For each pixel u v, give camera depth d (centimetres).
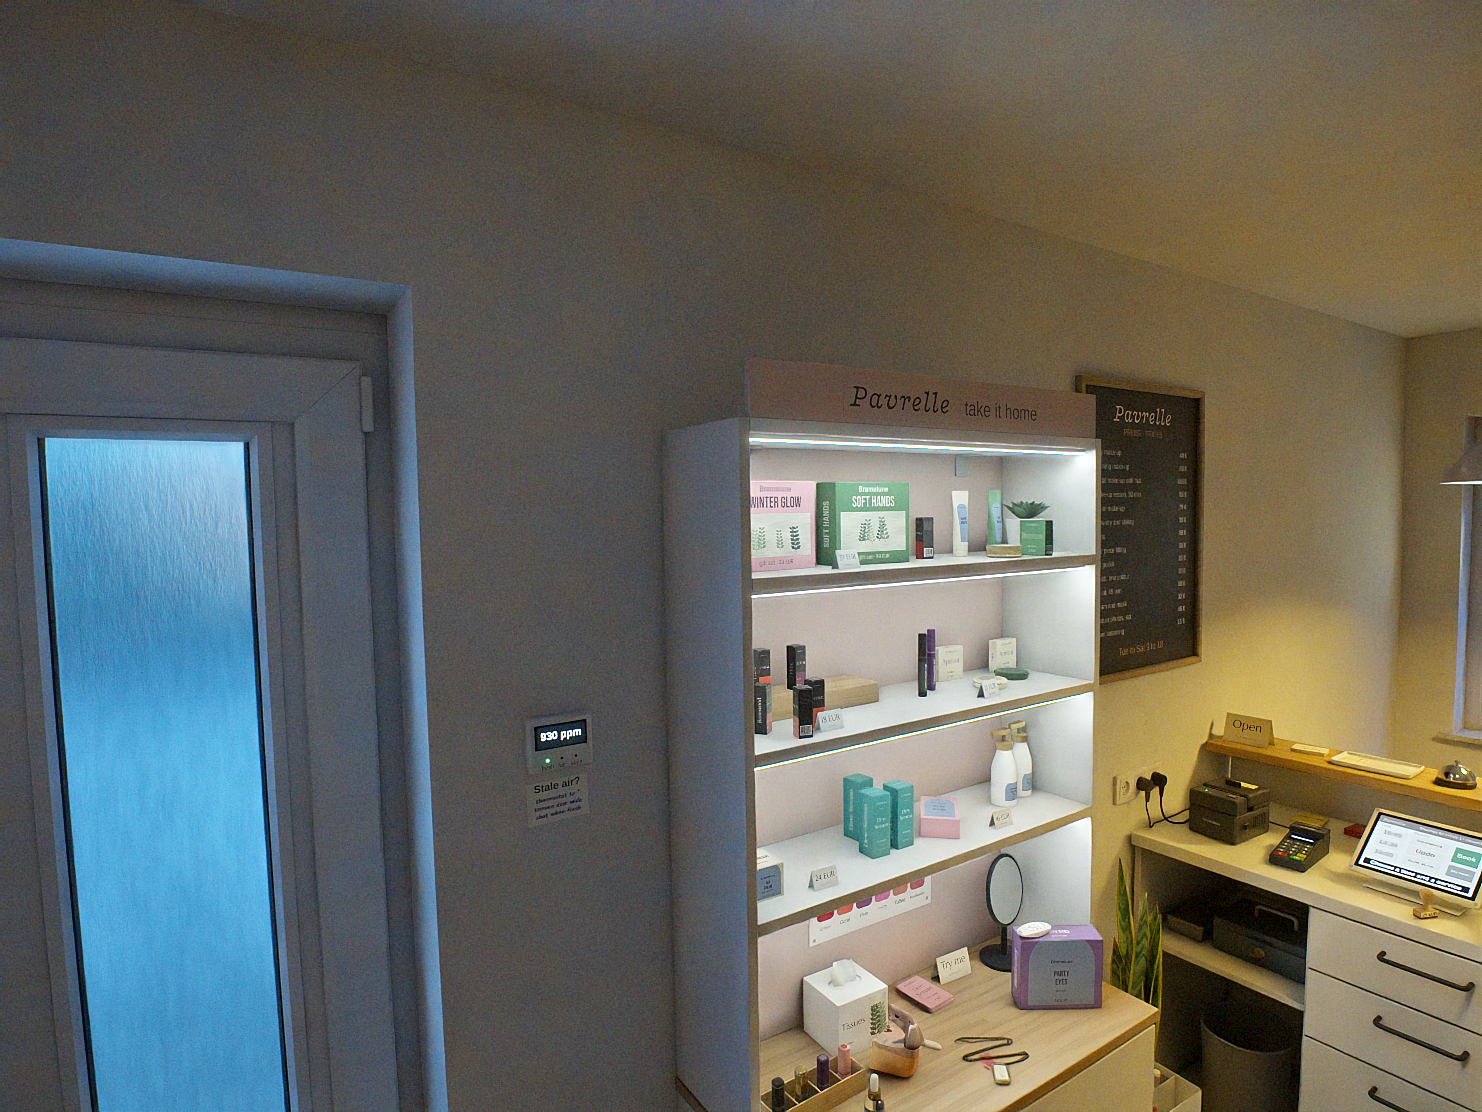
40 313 111.3
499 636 129.1
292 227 111.0
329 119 112.8
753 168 151.8
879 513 149.9
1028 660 186.6
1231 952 216.8
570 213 132.7
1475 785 199.4
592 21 110.1
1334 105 134.7
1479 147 150.0
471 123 123.5
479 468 126.4
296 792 131.6
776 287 155.6
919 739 178.6
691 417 146.6
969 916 190.1
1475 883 174.4
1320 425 286.8
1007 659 185.3
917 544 162.3
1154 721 233.9
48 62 95.5
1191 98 132.8
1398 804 219.4
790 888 139.0
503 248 127.0
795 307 158.3
